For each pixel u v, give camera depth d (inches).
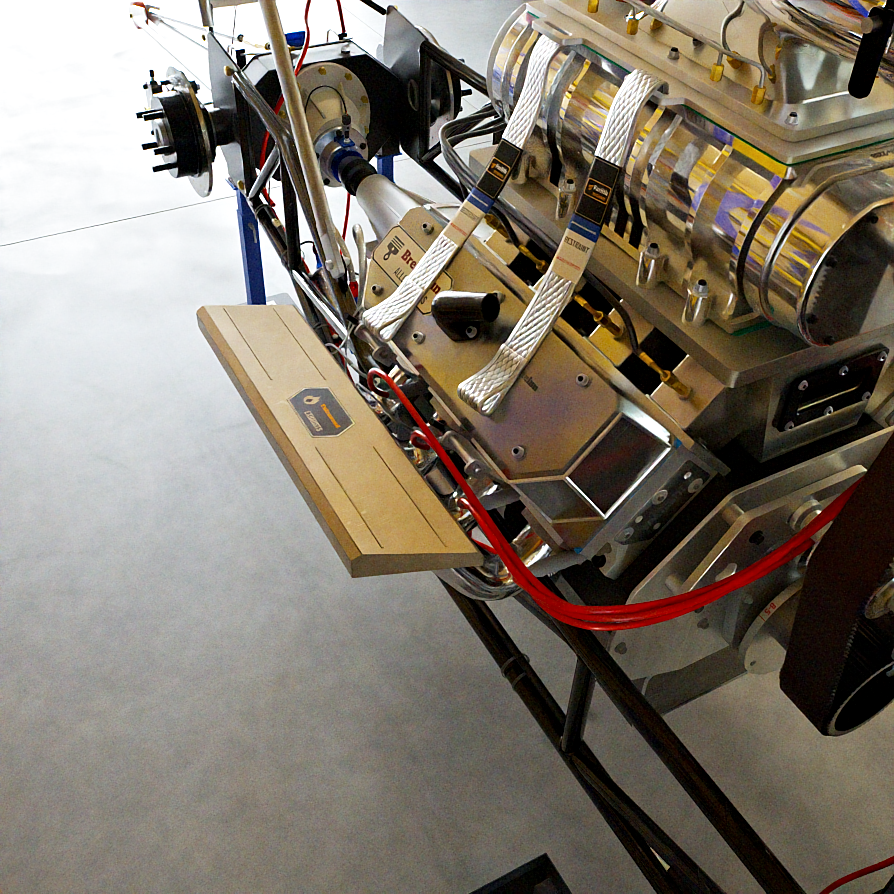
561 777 68.48
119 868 62.87
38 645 75.29
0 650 74.85
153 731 70.16
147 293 110.79
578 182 51.14
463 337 48.50
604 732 71.21
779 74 39.38
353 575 44.35
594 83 47.47
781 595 50.37
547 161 51.50
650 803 67.25
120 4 178.93
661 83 41.76
